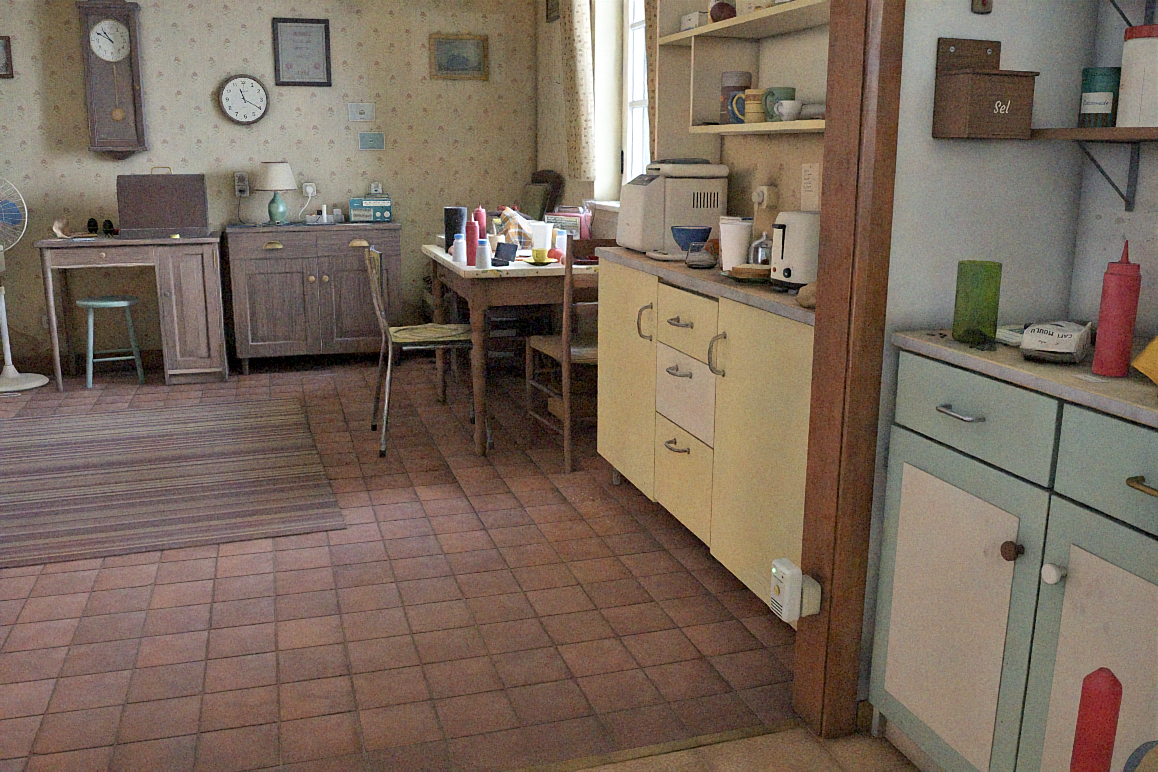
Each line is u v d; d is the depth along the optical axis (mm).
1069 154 1960
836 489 1964
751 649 2462
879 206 1837
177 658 2389
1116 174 1899
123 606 2659
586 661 2400
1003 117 1773
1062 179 1968
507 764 1989
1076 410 1469
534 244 4229
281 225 5374
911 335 1857
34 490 3544
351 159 5668
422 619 2611
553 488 3646
